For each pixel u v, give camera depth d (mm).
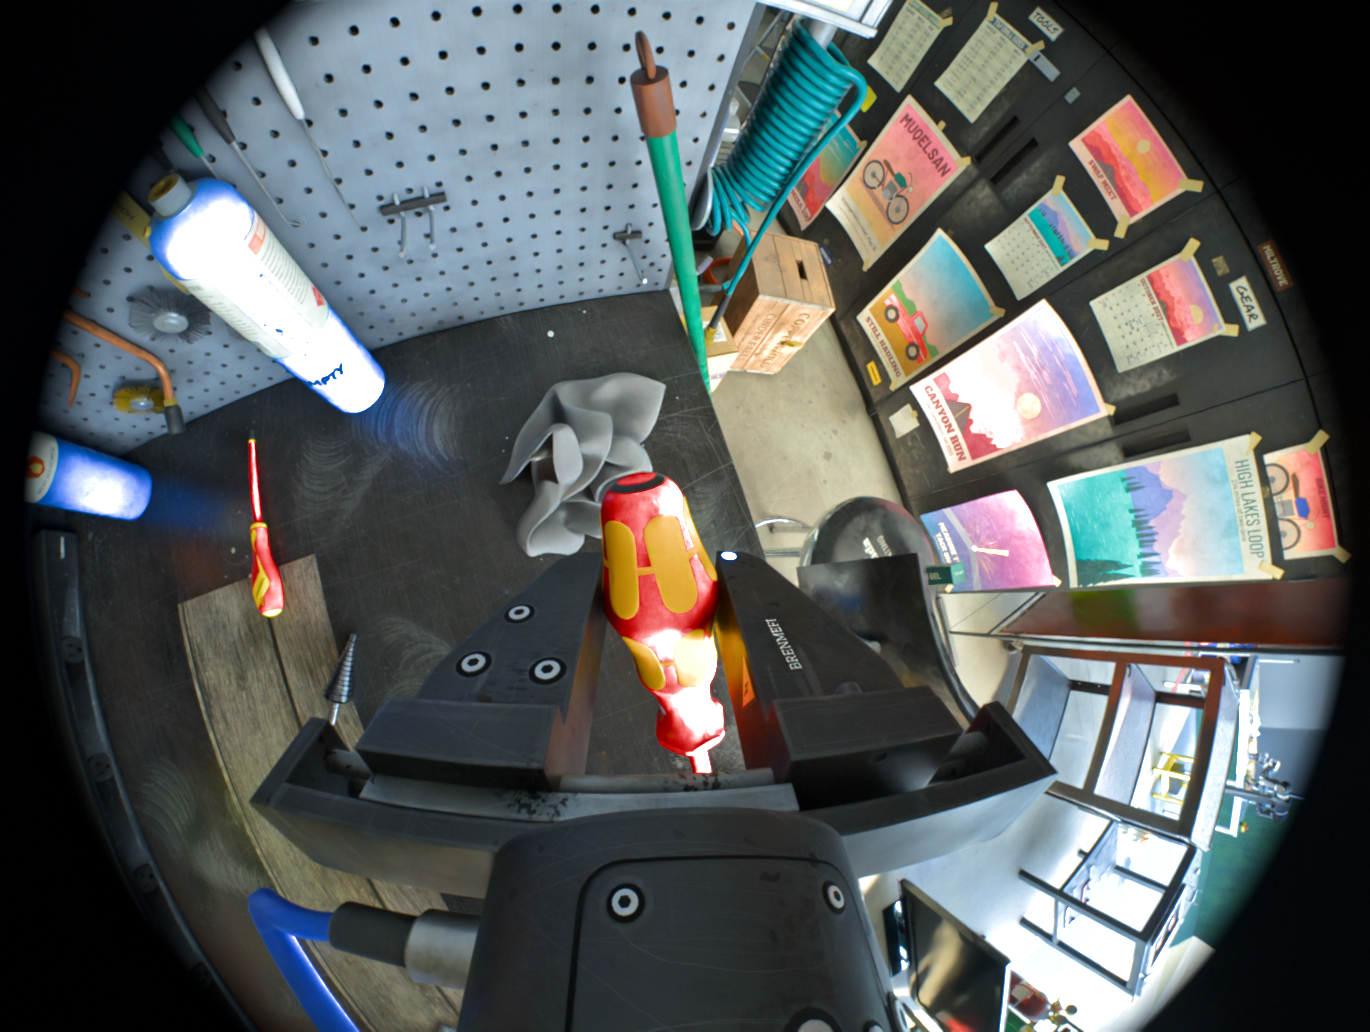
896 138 994
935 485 1466
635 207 332
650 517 100
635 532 101
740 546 459
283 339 224
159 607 267
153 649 258
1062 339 823
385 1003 264
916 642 405
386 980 273
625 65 189
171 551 280
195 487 297
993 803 53
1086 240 664
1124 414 752
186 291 174
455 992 293
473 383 404
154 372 218
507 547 393
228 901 234
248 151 129
